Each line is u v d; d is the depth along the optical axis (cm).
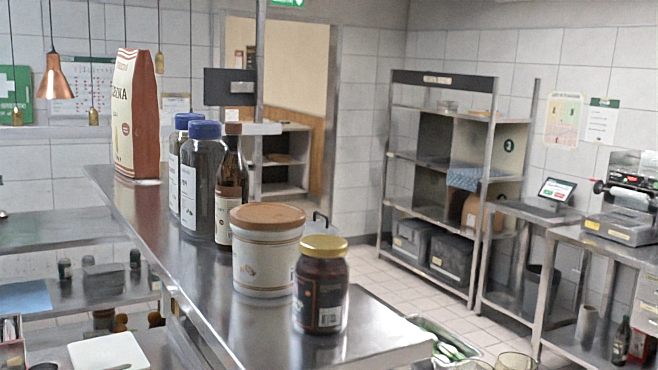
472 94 475.0
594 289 390.2
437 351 184.8
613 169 331.9
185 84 446.7
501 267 461.1
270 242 85.4
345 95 523.5
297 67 739.7
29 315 272.5
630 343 328.3
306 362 70.2
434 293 460.8
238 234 86.9
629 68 358.2
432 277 467.6
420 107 464.4
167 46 433.4
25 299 288.6
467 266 445.8
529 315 392.0
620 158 337.6
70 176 419.1
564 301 411.7
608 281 374.2
